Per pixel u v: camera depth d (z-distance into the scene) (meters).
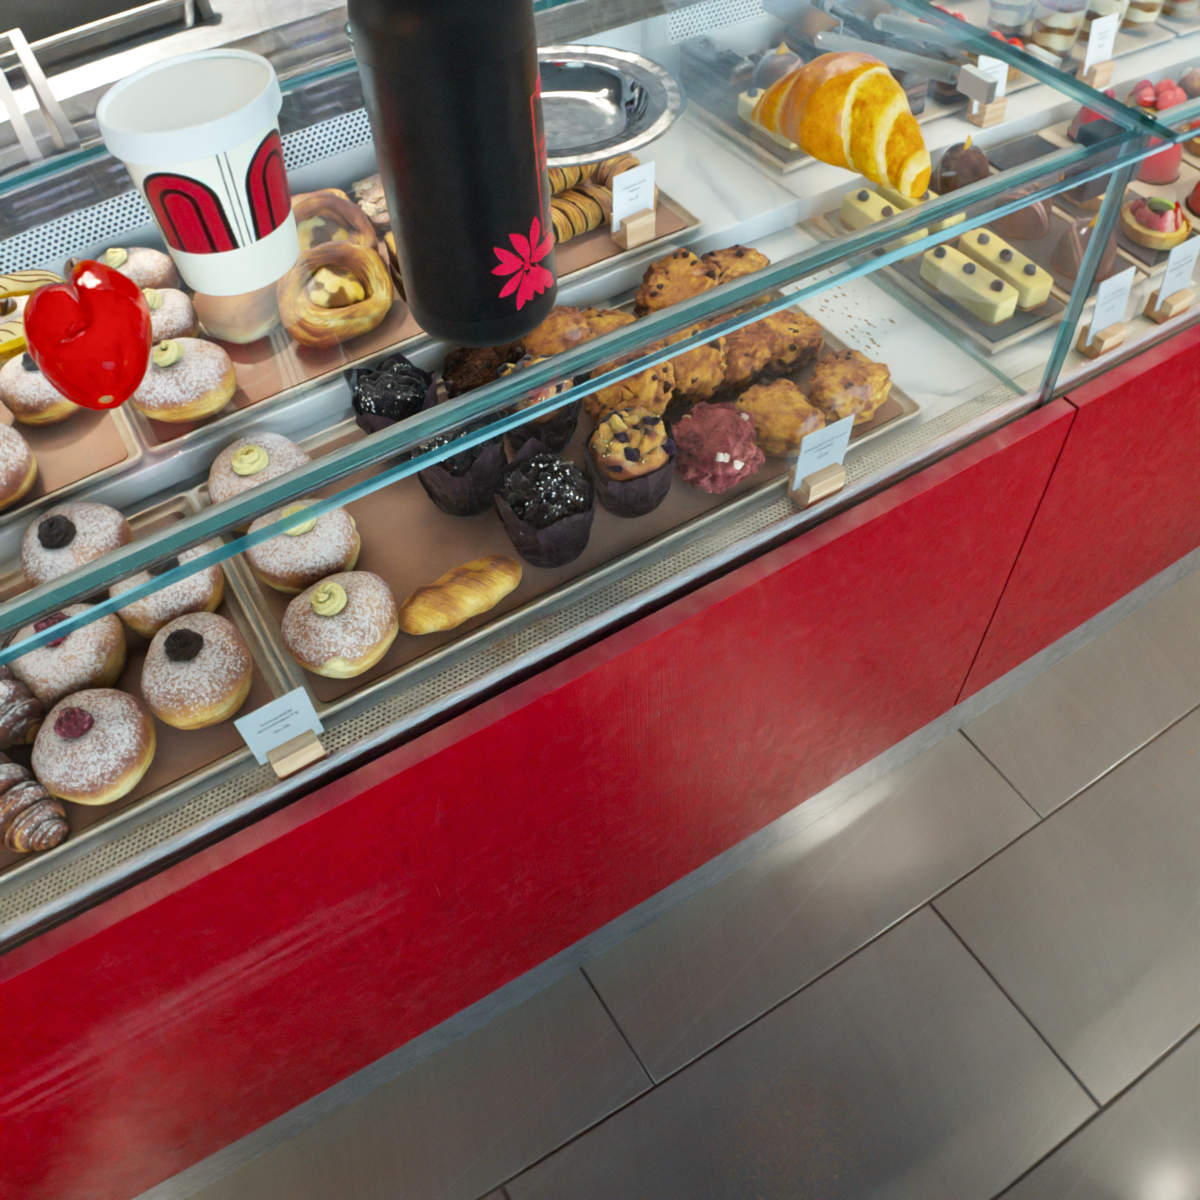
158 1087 0.869
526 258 0.533
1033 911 1.266
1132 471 1.107
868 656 1.050
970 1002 1.204
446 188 0.488
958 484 0.893
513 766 0.811
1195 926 1.240
